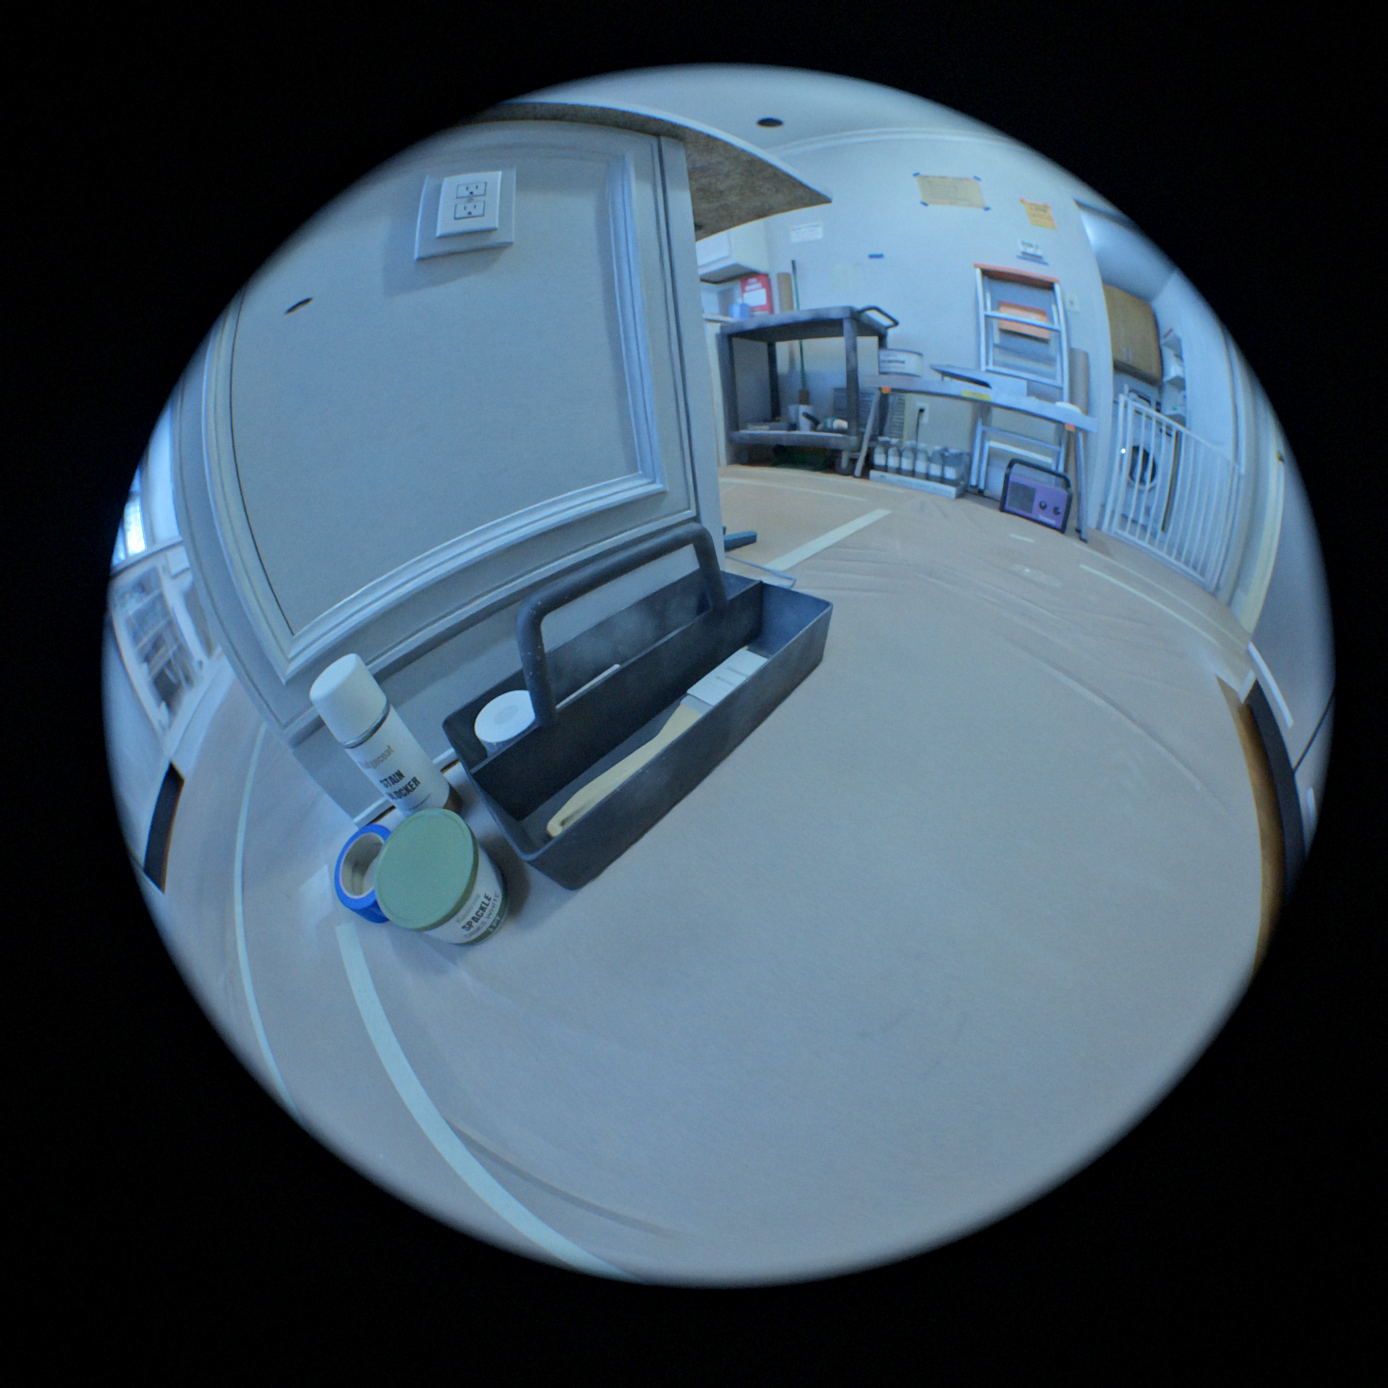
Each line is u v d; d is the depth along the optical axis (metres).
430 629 0.327
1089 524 1.175
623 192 0.179
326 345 0.106
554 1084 0.143
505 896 0.261
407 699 0.336
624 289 0.292
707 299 1.796
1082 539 0.956
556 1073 0.151
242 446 0.085
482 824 0.331
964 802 0.309
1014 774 0.321
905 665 0.478
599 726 0.374
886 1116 0.111
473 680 0.397
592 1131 0.113
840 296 1.337
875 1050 0.158
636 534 0.484
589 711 0.357
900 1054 0.151
